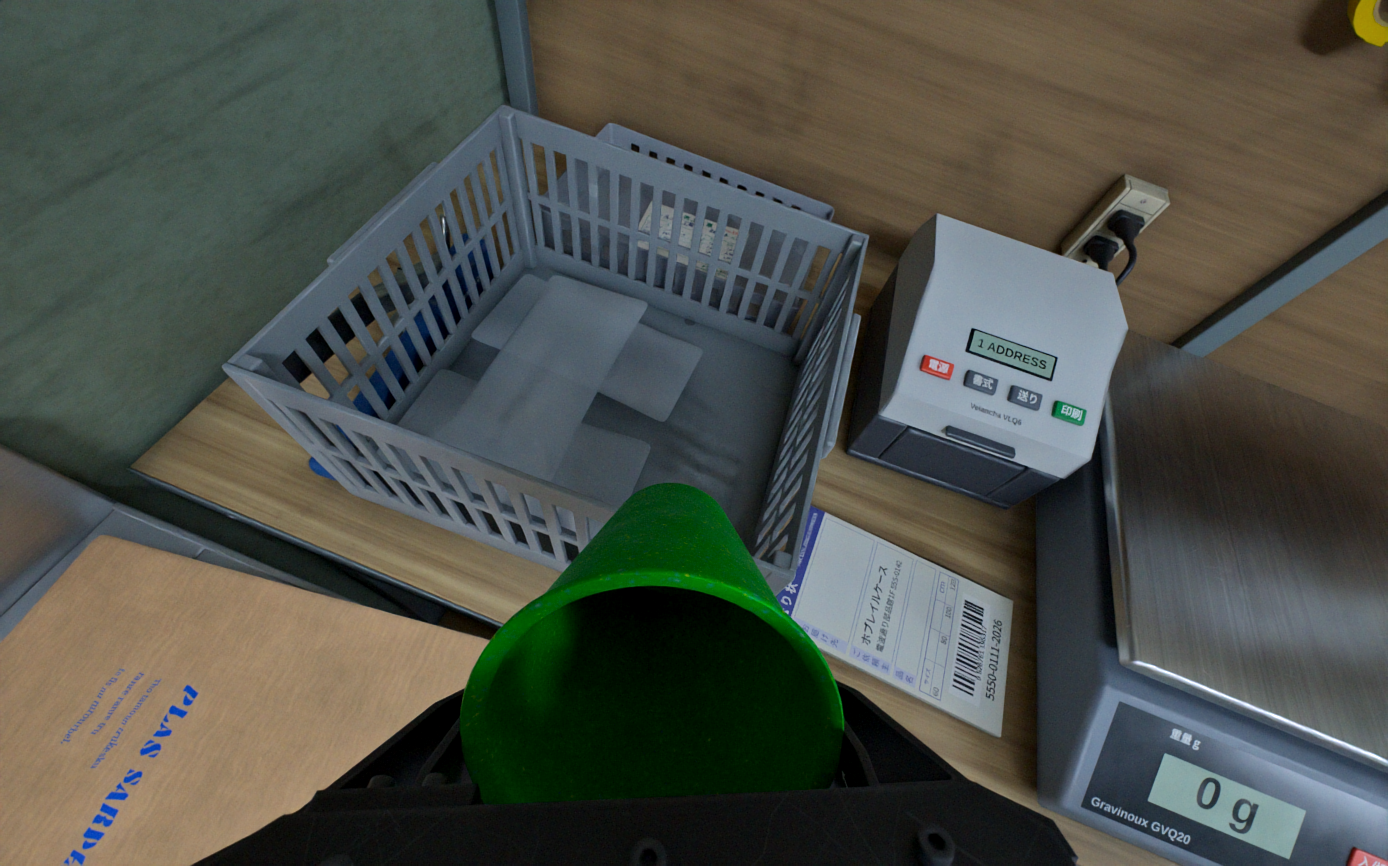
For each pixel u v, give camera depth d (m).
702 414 0.492
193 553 0.367
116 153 0.326
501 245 0.489
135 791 0.298
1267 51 0.416
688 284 0.509
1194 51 0.430
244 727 0.321
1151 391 0.454
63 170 0.306
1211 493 0.406
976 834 0.069
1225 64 0.430
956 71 0.494
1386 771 0.327
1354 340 0.562
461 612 0.391
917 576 0.444
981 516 0.493
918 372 0.413
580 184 0.603
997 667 0.417
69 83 0.295
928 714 0.396
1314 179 0.469
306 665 0.342
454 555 0.396
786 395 0.521
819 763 0.116
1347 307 0.540
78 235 0.323
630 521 0.148
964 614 0.434
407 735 0.114
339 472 0.364
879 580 0.437
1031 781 0.385
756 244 0.627
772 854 0.066
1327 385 0.610
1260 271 0.541
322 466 0.387
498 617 0.379
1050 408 0.414
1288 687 0.334
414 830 0.067
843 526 0.456
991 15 0.454
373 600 0.808
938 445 0.444
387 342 0.379
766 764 0.132
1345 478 0.440
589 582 0.099
